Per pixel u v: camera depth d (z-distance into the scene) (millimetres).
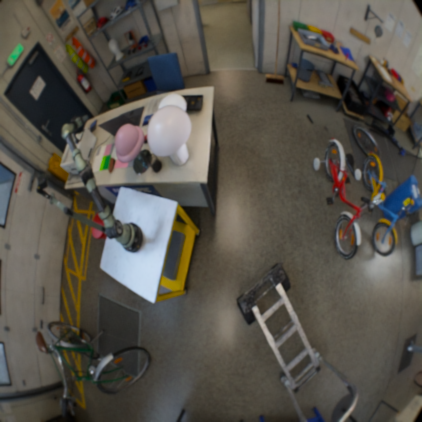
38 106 1374
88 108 2535
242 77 2316
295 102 2025
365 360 955
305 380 968
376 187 1244
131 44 1830
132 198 1152
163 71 1614
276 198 1734
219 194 1867
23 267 1230
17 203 1168
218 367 1393
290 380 1005
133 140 958
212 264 1687
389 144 1517
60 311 1869
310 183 1696
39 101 1368
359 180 1555
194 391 1348
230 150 1987
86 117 833
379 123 1523
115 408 1343
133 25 1642
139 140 996
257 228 1695
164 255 1001
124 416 1300
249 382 1288
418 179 1162
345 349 1112
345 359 1073
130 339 1610
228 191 1856
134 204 1135
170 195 1448
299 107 1991
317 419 813
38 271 1525
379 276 1190
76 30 1352
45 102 1501
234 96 2221
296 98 2042
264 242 1644
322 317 1306
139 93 2449
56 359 1495
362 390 815
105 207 783
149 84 2305
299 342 1299
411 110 1086
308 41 1247
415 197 728
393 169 1413
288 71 1947
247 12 3142
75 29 1328
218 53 2622
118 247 1073
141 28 1712
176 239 1486
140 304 1704
